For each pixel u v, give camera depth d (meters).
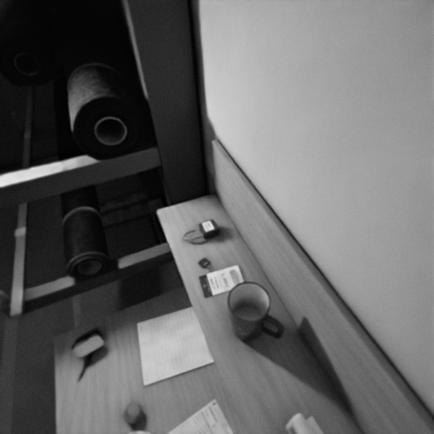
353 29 0.282
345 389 0.484
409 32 0.235
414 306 0.318
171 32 0.657
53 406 1.656
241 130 0.603
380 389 0.390
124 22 1.666
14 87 2.794
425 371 0.332
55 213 2.724
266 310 0.560
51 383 1.738
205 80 0.712
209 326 0.598
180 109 0.788
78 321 1.849
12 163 3.247
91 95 0.698
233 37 0.512
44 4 1.615
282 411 0.495
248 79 0.508
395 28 0.244
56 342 1.016
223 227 0.784
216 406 0.875
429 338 0.312
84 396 0.901
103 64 0.859
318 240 0.458
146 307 1.099
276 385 0.522
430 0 0.214
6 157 3.181
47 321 2.003
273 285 0.651
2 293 0.999
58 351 0.995
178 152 0.877
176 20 0.645
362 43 0.278
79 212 1.147
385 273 0.343
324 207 0.416
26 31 1.100
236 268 0.687
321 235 0.445
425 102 0.240
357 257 0.382
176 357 0.967
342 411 0.493
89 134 0.735
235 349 0.566
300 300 0.541
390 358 0.383
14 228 2.604
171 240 0.757
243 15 0.460
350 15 0.281
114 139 0.790
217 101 0.680
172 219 0.808
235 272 0.680
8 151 3.149
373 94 0.284
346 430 0.476
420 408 0.344
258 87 0.485
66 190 0.817
